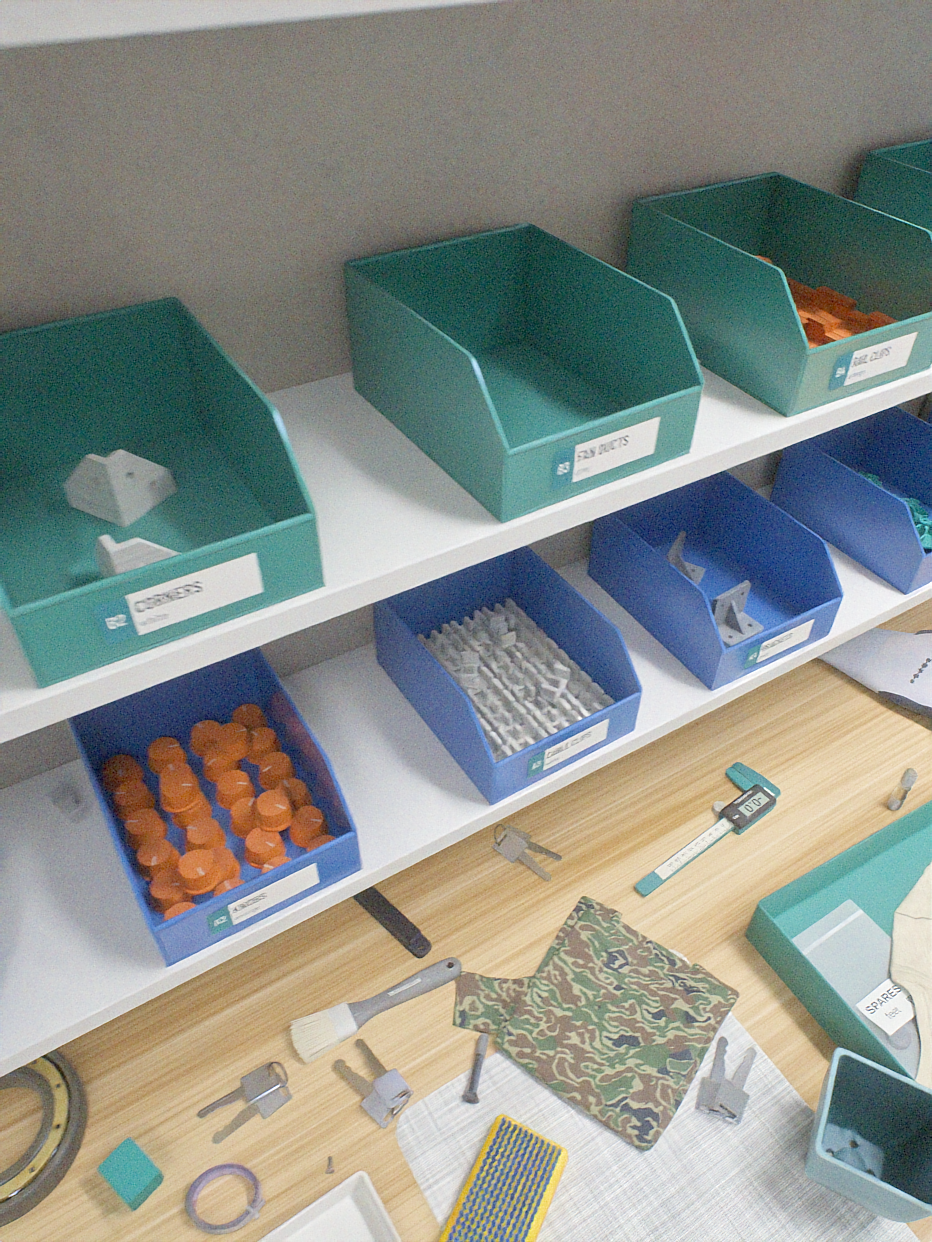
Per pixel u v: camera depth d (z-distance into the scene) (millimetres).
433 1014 825
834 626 830
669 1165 735
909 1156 713
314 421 581
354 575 468
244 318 570
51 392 506
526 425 575
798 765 1041
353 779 695
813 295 698
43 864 637
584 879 929
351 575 468
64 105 455
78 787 686
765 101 687
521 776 677
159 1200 713
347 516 506
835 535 911
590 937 872
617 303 561
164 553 428
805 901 910
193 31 465
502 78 567
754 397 610
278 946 871
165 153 492
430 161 574
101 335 503
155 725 693
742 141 698
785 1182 727
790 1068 794
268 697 703
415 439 557
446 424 515
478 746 655
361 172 555
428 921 892
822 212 674
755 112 688
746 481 975
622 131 636
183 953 582
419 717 742
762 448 585
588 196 653
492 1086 777
